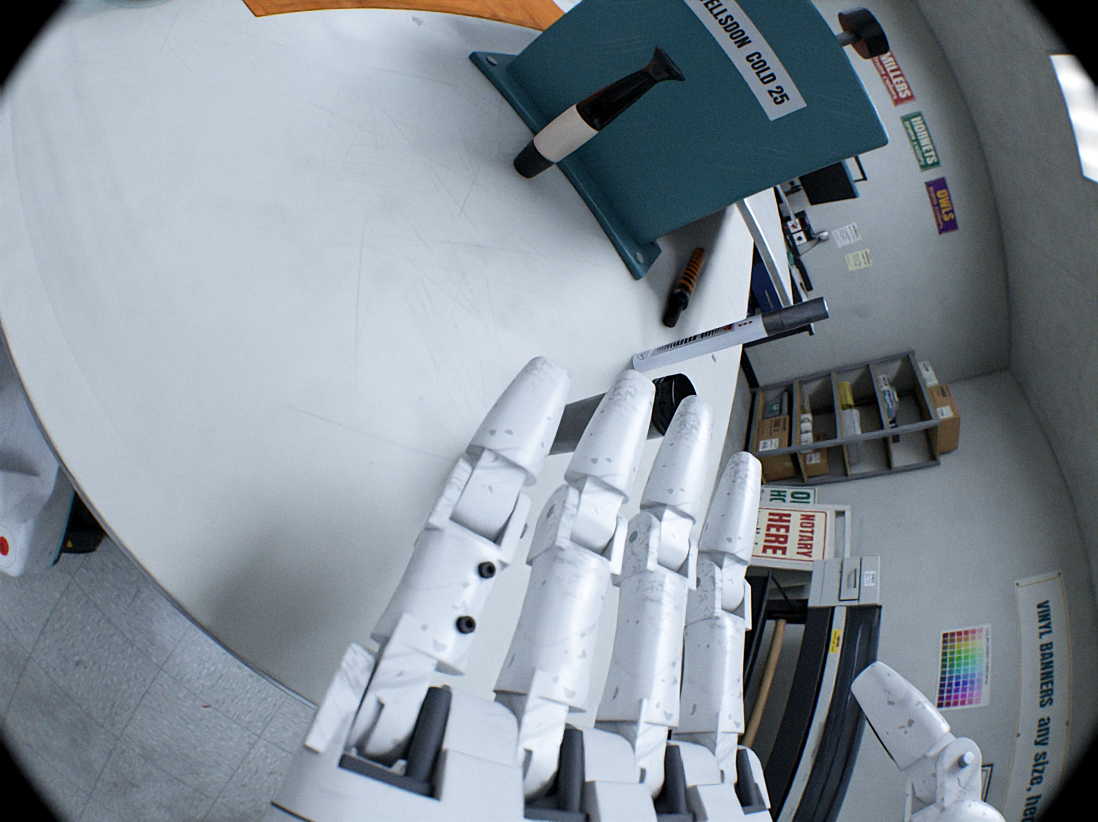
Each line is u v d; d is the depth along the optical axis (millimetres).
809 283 2487
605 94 165
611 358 253
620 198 277
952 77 788
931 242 1681
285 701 641
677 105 204
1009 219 1025
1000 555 1090
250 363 107
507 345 192
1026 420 1333
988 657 792
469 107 204
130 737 287
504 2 277
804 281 2501
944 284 1783
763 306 2211
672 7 149
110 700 294
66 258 51
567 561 61
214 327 98
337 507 122
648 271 321
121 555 456
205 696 498
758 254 2141
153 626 467
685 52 172
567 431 151
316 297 128
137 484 72
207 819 312
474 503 60
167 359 85
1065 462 848
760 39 141
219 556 89
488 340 184
